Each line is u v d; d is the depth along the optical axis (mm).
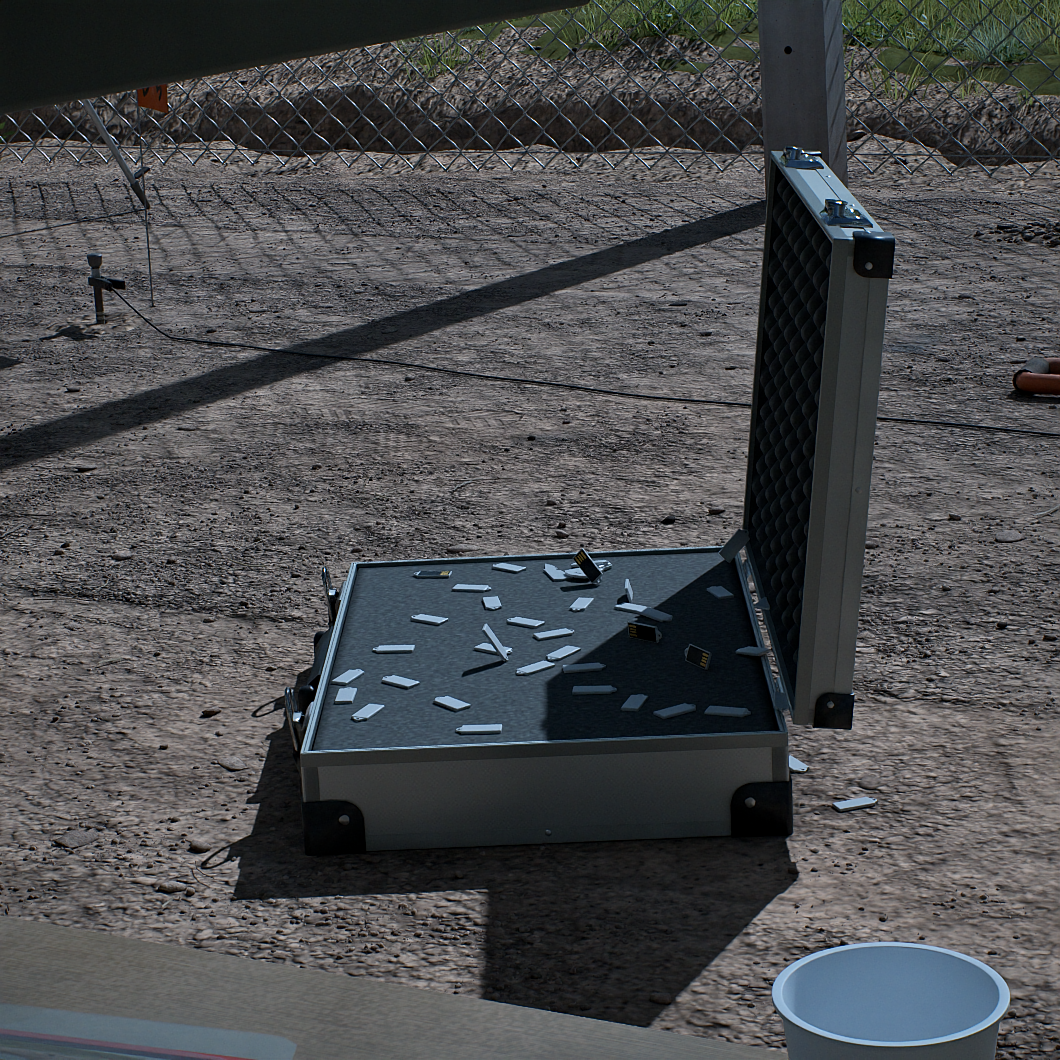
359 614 1945
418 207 4601
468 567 2057
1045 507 2405
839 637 1620
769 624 1830
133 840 1701
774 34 4361
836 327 1567
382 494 2563
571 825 1656
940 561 2248
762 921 1526
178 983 995
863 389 1577
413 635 1887
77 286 3930
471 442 2781
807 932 1508
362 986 984
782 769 1644
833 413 1581
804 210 1820
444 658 1830
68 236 4458
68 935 1045
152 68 451
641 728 1667
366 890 1601
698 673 1770
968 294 3473
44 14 422
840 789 1728
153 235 4419
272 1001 975
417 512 2501
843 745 1810
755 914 1536
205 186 5041
